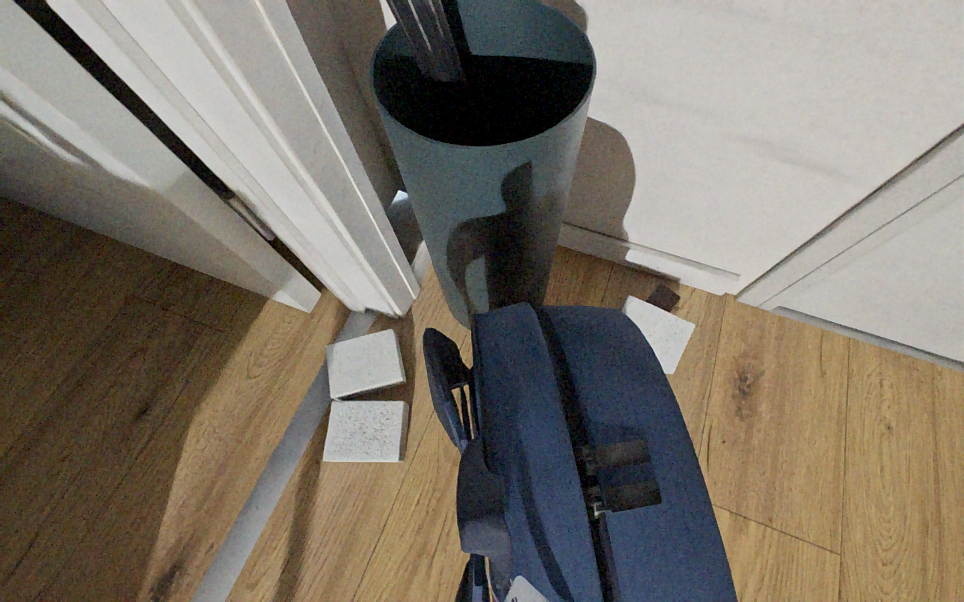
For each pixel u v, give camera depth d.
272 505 0.591
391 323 0.701
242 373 0.672
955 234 0.452
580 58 0.345
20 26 0.274
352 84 0.577
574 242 0.724
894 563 0.545
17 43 0.275
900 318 0.605
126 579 0.559
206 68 0.265
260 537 0.576
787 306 0.681
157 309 0.722
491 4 0.362
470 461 0.183
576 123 0.309
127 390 0.665
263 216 0.445
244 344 0.692
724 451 0.606
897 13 0.308
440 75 0.350
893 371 0.648
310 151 0.352
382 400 0.649
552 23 0.354
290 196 0.399
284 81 0.302
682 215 0.582
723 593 0.207
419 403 0.645
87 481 0.611
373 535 0.573
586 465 0.215
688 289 0.713
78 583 0.559
